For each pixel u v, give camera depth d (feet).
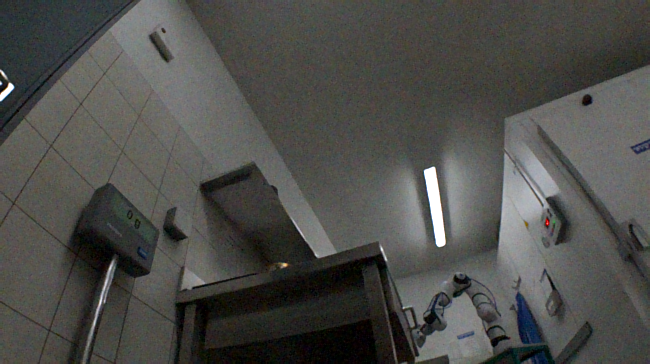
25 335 1.871
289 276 3.058
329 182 10.141
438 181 10.102
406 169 9.777
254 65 7.682
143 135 3.947
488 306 6.586
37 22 2.975
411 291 13.365
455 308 11.979
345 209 10.941
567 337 6.246
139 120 3.960
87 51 3.386
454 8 6.561
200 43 6.659
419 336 6.854
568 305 6.024
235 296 3.296
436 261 13.167
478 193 10.473
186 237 3.822
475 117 8.477
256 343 3.043
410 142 9.108
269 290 3.207
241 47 7.383
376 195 10.511
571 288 5.774
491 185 10.221
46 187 2.457
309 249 5.857
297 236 5.609
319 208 10.906
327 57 7.523
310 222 10.203
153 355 2.883
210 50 7.074
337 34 7.143
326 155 9.454
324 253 10.607
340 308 2.885
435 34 7.010
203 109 5.788
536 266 7.645
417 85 7.921
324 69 7.728
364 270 2.847
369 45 7.288
